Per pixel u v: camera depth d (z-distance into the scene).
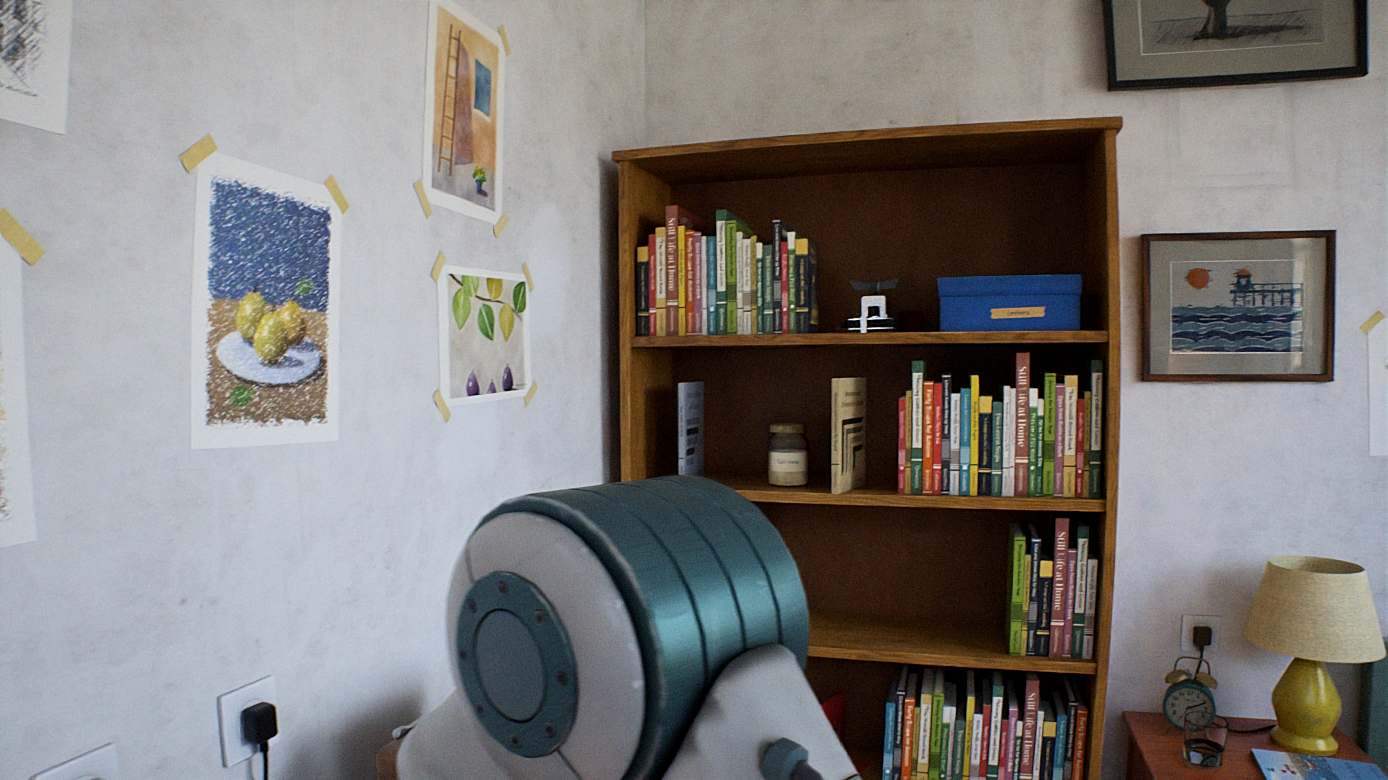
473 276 1.387
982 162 1.806
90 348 0.738
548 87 1.631
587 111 1.806
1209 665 1.739
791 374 2.015
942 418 1.665
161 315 0.816
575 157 1.753
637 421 1.896
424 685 1.252
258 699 0.922
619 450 1.991
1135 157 1.762
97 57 0.731
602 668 0.213
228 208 0.894
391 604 1.181
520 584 0.229
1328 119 1.622
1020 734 1.629
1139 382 1.779
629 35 2.034
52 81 0.688
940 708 1.678
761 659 0.233
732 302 1.802
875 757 1.908
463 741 0.283
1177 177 1.733
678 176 1.993
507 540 0.238
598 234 1.869
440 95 1.283
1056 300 1.588
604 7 1.885
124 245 0.771
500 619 0.235
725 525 0.255
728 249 1.801
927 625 1.854
